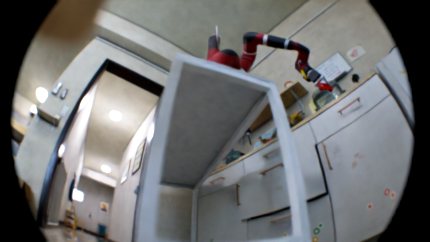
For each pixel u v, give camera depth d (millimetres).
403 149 424
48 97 1263
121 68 2108
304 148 871
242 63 1213
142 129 3535
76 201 5966
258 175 1053
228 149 1049
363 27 1132
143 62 2433
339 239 532
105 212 6699
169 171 1372
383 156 518
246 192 1069
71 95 1483
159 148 392
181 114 873
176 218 1646
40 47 2249
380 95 602
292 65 1908
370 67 1044
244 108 839
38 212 761
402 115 463
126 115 3587
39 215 755
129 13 2247
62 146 1260
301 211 406
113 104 3323
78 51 2632
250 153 1259
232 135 1001
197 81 722
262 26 2502
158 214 1554
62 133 1260
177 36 2673
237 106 830
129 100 3256
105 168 5646
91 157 5198
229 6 2263
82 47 2583
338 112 783
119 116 3524
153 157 374
